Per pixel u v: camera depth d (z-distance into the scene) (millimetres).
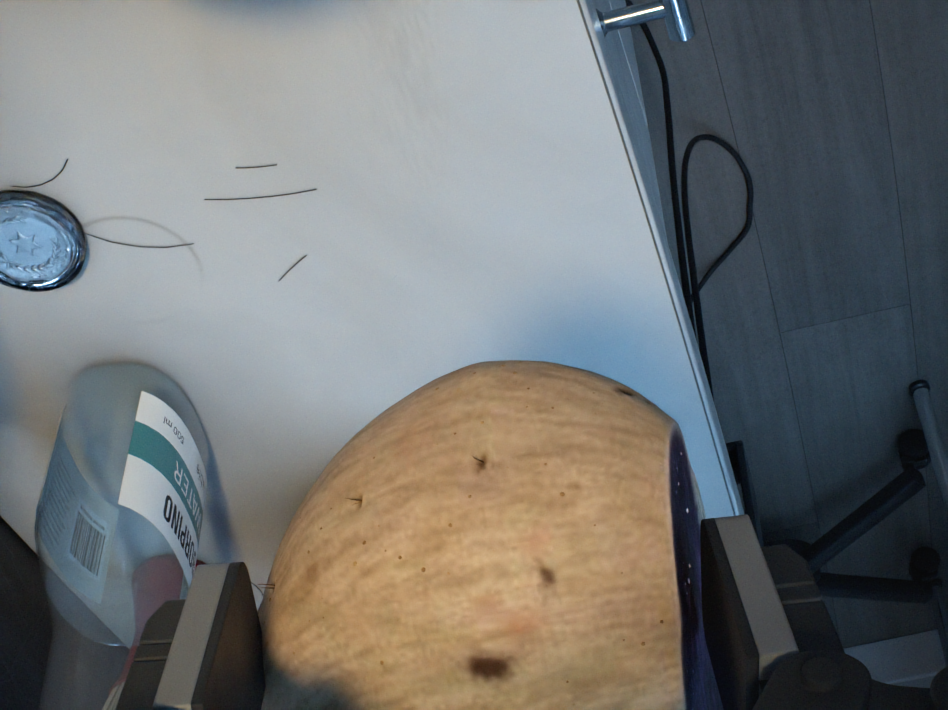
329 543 190
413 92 431
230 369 531
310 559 192
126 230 476
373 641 183
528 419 188
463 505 180
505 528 177
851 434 1886
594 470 181
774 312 1704
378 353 523
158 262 488
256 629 199
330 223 473
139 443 500
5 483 590
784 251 1625
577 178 457
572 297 499
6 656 590
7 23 409
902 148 1499
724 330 1730
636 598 176
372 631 183
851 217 1581
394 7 407
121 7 406
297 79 427
